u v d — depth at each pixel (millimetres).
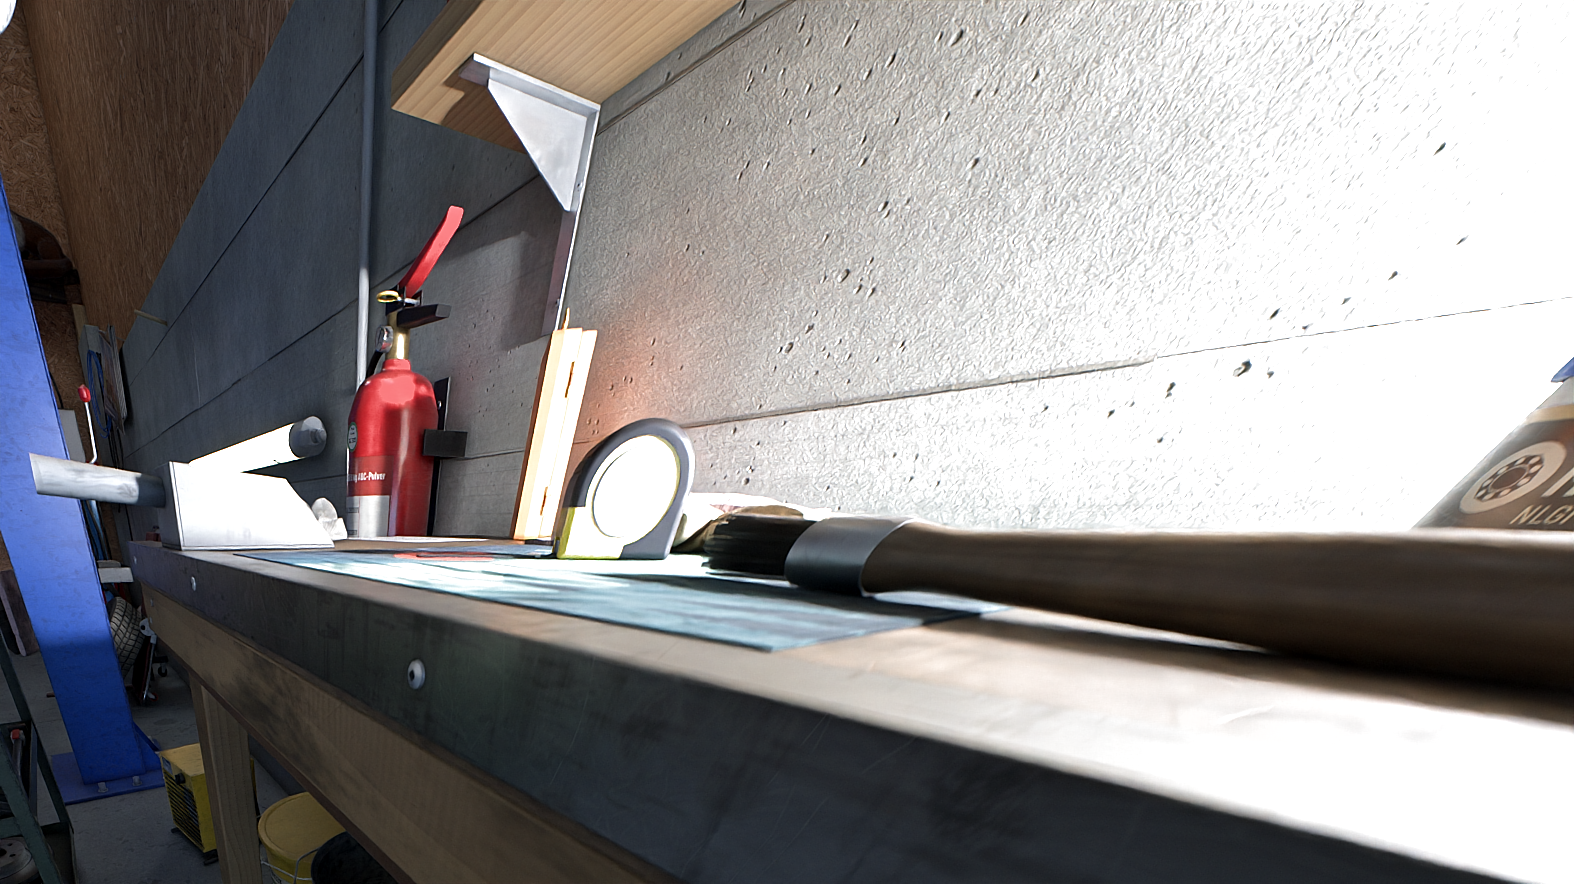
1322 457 267
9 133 3177
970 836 61
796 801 76
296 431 1122
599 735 102
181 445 2089
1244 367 278
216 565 307
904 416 388
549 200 575
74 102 2514
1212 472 293
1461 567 83
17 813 894
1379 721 68
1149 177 288
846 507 428
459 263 701
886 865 68
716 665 91
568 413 524
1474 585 82
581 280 567
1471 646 82
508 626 124
